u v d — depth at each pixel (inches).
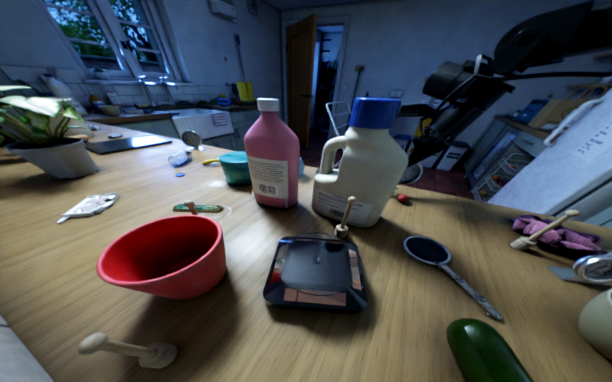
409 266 11.17
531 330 8.41
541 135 53.77
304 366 7.01
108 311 8.36
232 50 88.66
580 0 65.46
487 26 77.13
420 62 92.31
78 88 54.55
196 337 7.66
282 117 142.03
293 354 7.31
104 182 18.38
